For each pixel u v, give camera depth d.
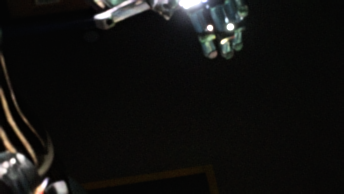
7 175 0.619
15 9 2.353
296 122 2.307
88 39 2.504
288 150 2.235
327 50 2.517
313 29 2.586
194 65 2.471
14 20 2.383
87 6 2.407
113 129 2.290
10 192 0.612
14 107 1.288
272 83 2.417
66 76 2.439
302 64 2.473
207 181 2.154
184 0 0.728
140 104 2.357
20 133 1.329
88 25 2.412
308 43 2.540
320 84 2.413
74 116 2.325
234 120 2.313
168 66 2.468
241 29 0.741
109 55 2.503
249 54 2.505
